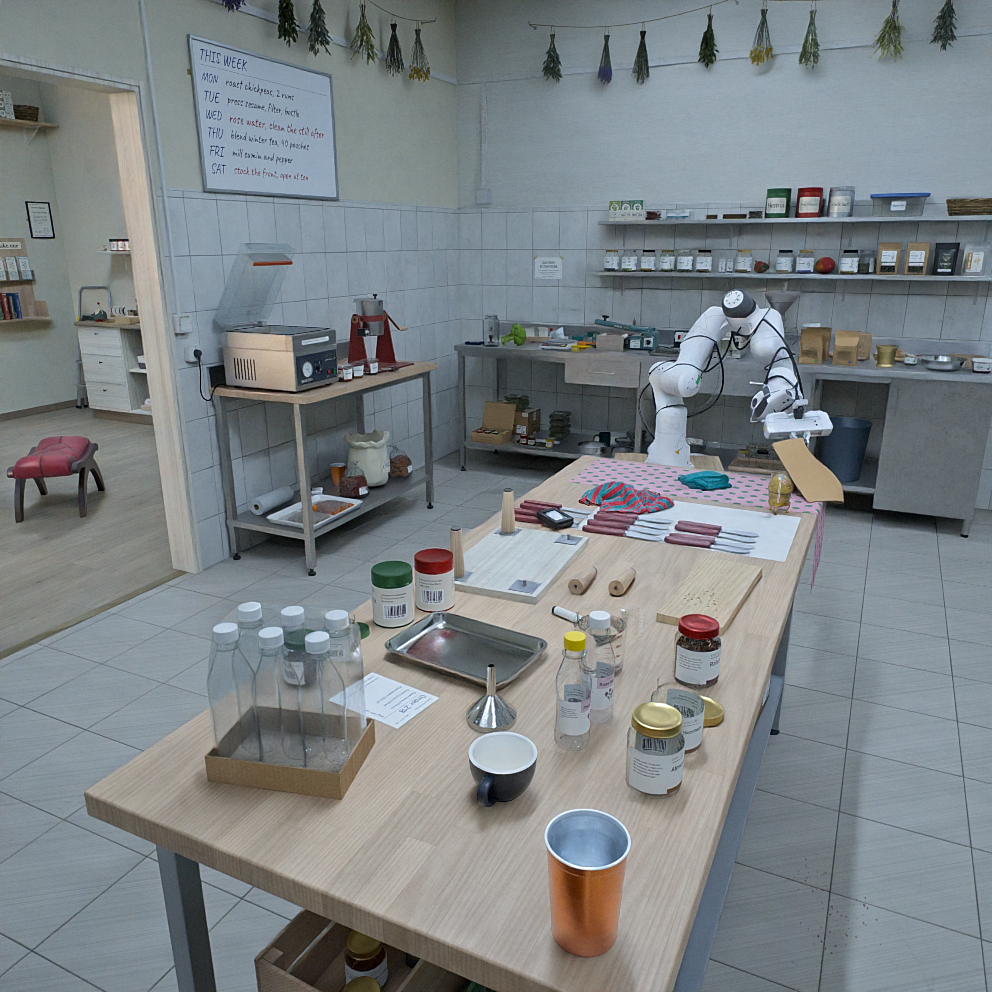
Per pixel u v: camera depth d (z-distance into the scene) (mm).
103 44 3195
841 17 4544
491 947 856
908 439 4414
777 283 5068
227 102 3792
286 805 1073
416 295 5516
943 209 4579
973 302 4634
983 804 2347
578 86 5273
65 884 2068
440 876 952
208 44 3649
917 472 4439
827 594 3739
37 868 2121
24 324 7521
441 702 1310
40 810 2338
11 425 7262
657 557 1905
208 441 3968
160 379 3740
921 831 2241
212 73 3690
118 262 7517
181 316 3665
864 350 4716
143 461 6053
